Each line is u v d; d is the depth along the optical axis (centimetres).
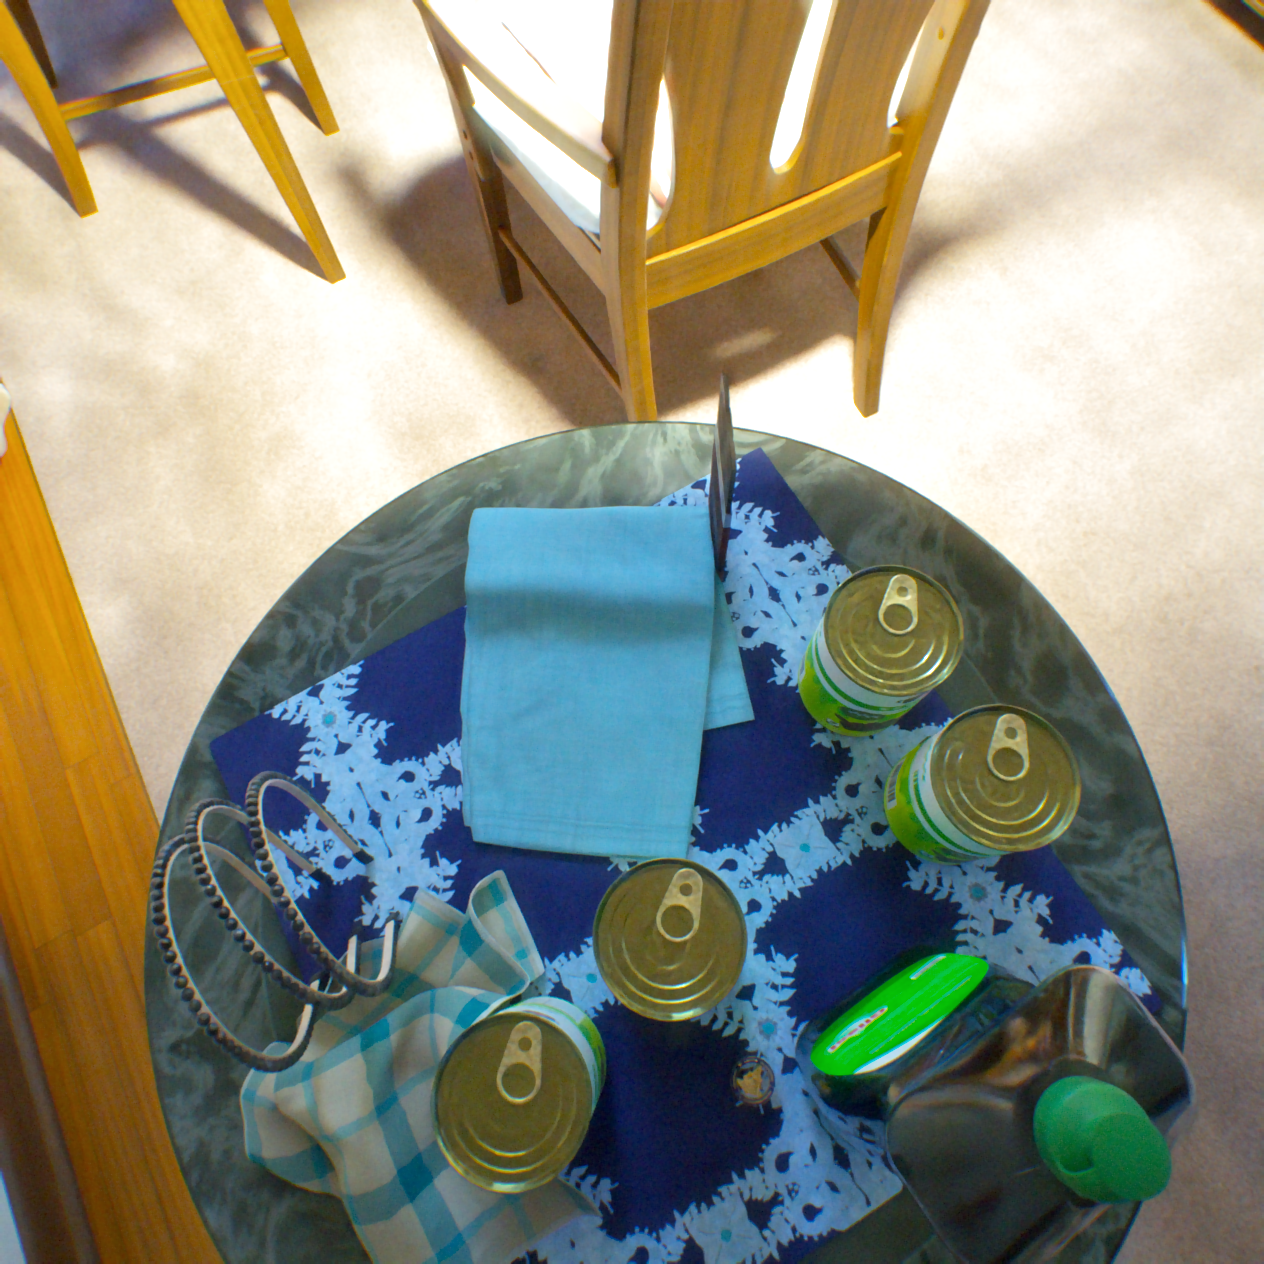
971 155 157.5
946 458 135.7
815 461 60.8
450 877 51.5
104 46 176.7
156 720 125.2
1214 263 147.1
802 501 59.8
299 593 58.7
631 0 63.1
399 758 54.1
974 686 54.7
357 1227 43.1
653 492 60.4
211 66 111.8
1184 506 131.3
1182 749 118.4
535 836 51.7
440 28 87.2
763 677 55.1
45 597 134.2
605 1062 46.6
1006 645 55.6
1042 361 141.3
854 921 49.8
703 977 39.4
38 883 118.7
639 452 61.6
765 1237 44.5
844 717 49.6
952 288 147.1
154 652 129.0
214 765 54.7
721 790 52.7
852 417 138.9
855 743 53.4
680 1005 39.0
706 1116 46.5
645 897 40.8
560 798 52.4
